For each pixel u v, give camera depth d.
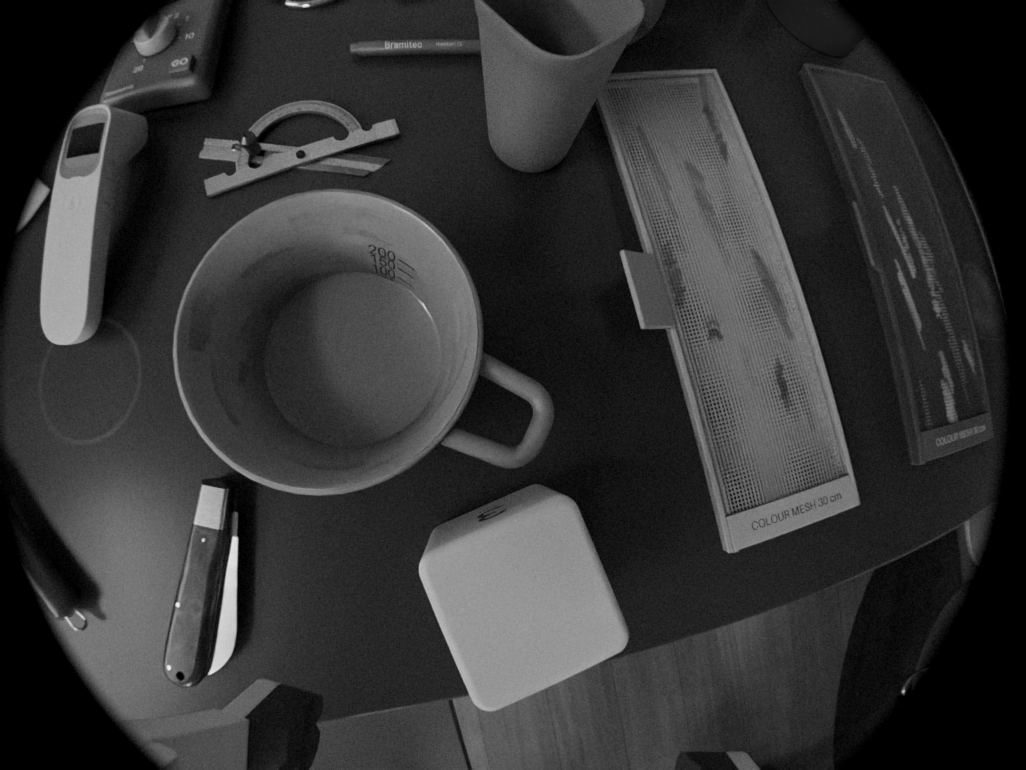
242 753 0.072
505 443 0.240
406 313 0.231
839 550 0.248
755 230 0.259
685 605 0.236
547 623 0.164
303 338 0.225
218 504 0.209
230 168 0.249
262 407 0.208
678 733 1.086
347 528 0.227
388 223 0.197
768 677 1.126
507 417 0.242
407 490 0.232
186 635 0.199
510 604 0.164
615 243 0.262
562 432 0.243
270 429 0.201
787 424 0.243
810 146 0.288
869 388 0.265
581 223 0.262
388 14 0.273
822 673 1.139
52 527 0.210
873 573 1.194
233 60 0.260
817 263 0.274
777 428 0.242
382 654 0.219
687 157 0.274
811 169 0.285
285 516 0.225
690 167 0.261
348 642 0.218
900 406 0.264
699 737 1.088
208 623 0.202
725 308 0.262
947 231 0.276
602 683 1.091
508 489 0.237
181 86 0.233
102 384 0.225
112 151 0.207
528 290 0.253
